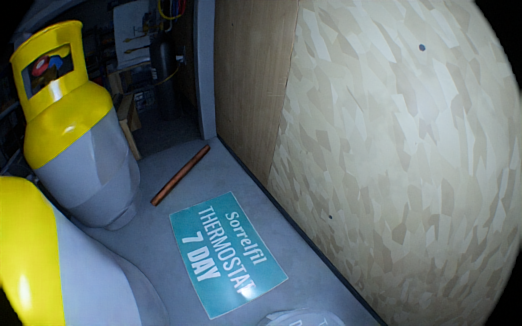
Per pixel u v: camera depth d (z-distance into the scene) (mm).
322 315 125
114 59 2549
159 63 686
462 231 58
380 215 177
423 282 103
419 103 92
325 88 191
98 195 190
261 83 302
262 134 371
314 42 167
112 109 206
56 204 379
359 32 110
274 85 274
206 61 382
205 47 349
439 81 61
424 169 108
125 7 410
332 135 214
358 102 159
